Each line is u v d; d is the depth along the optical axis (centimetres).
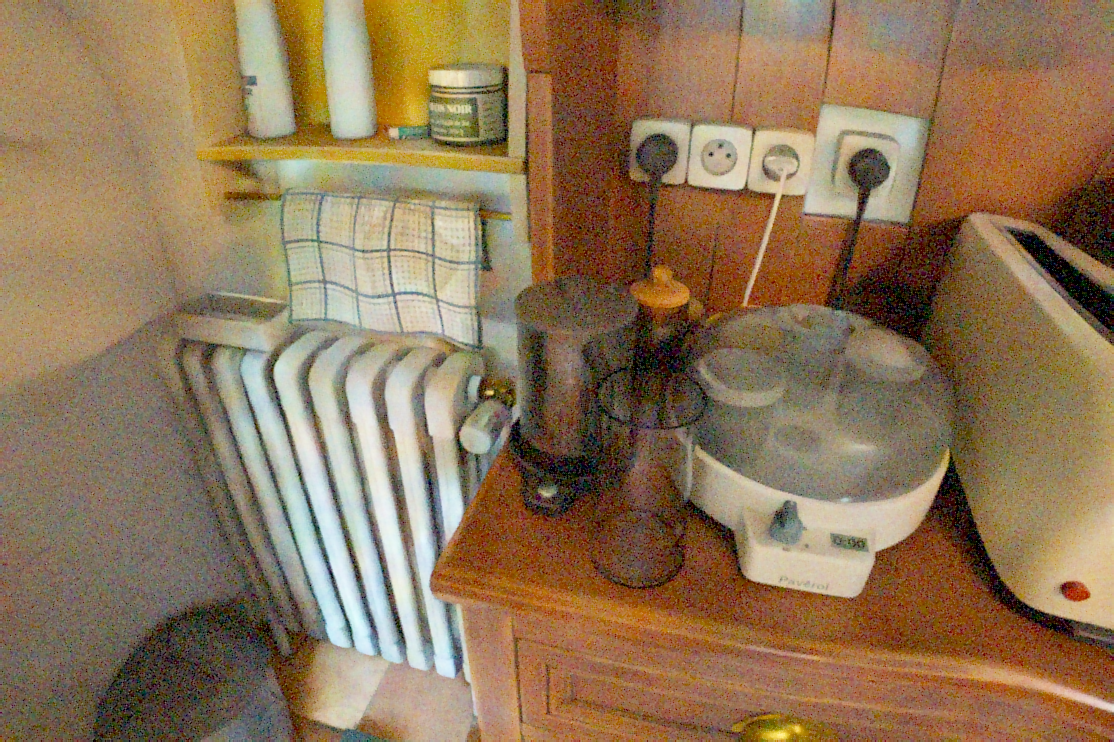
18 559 85.8
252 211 93.2
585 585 43.7
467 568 44.7
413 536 99.9
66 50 83.6
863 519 42.9
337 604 118.9
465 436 78.5
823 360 60.8
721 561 45.8
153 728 88.4
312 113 81.4
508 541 46.9
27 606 88.2
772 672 43.4
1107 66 56.8
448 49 73.3
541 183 50.1
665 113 69.1
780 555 41.7
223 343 90.2
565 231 56.4
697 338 74.8
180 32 67.6
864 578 41.4
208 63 70.3
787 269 75.1
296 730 113.5
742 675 44.3
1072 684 36.9
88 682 98.5
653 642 42.2
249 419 96.4
